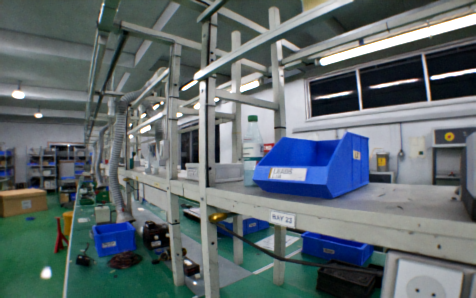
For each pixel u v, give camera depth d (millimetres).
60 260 2296
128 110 1680
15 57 3027
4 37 2256
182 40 928
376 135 2957
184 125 8147
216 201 624
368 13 2476
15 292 1534
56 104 6327
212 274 668
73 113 7350
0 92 3938
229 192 575
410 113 2560
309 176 428
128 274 944
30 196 4304
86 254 1082
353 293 707
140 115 2742
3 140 6891
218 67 584
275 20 922
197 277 954
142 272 980
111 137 2484
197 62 4301
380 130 2907
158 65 3985
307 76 3899
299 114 4069
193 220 2026
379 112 2895
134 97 1586
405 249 257
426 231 237
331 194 413
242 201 534
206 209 666
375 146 2972
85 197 2723
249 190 595
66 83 4626
